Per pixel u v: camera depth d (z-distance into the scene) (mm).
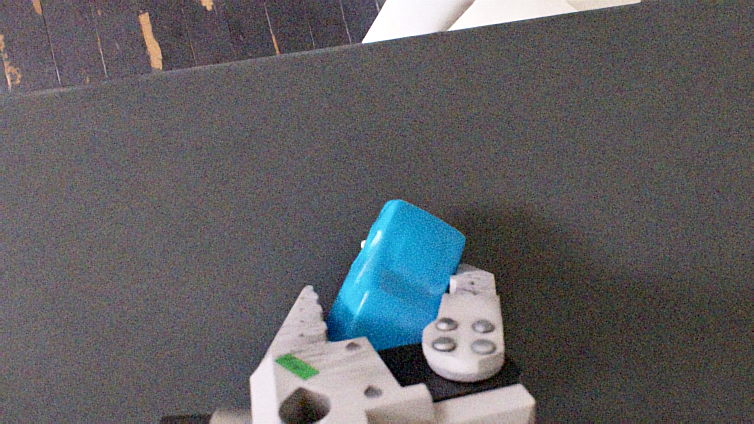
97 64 997
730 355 266
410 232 200
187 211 202
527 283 238
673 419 252
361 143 224
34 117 191
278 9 1104
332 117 221
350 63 226
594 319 246
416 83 234
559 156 250
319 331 164
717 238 271
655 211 262
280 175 213
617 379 246
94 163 195
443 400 126
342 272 216
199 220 203
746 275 274
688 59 278
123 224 195
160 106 203
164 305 196
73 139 194
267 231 209
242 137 210
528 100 248
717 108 280
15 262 184
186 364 196
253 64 215
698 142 274
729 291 270
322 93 221
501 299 234
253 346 203
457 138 236
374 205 222
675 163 268
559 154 250
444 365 130
